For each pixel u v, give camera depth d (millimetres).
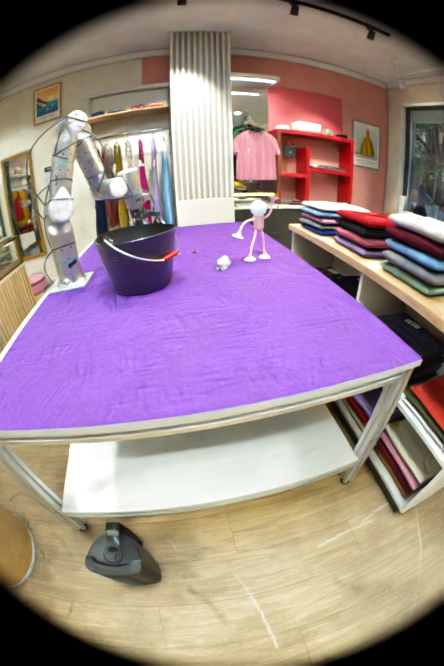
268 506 1001
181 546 846
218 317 863
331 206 1319
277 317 856
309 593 654
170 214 2823
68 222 1041
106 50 1671
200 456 980
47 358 692
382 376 635
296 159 3142
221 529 917
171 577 727
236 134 2646
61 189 876
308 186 3095
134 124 2511
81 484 832
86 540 810
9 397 548
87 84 2034
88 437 537
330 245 1193
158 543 849
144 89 2257
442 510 820
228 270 1209
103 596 609
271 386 604
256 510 988
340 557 765
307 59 2274
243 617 591
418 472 781
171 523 932
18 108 1875
